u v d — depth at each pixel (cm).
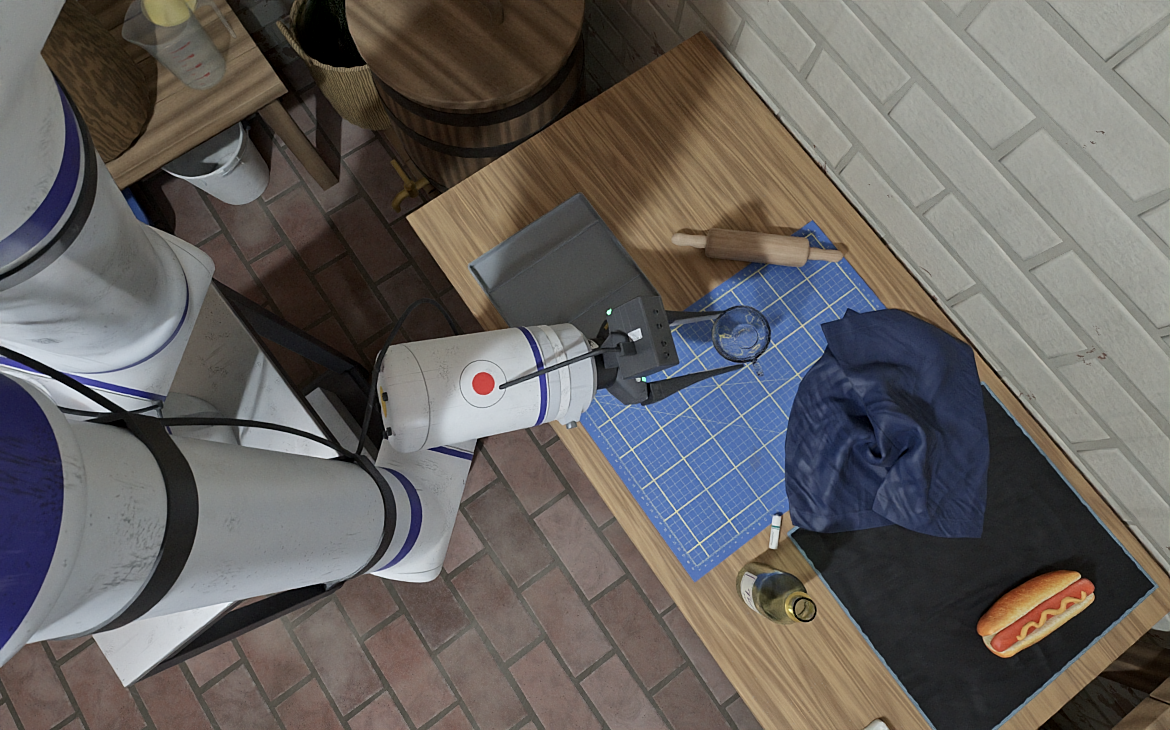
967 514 82.9
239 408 87.0
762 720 77.8
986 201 73.1
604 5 122.1
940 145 74.0
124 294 43.6
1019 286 76.3
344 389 146.4
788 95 91.6
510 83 99.1
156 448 30.4
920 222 84.3
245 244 169.4
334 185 173.1
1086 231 64.7
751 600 73.8
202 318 89.6
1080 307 70.6
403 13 101.6
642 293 88.7
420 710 146.1
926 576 81.4
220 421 37.0
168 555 29.2
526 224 91.0
